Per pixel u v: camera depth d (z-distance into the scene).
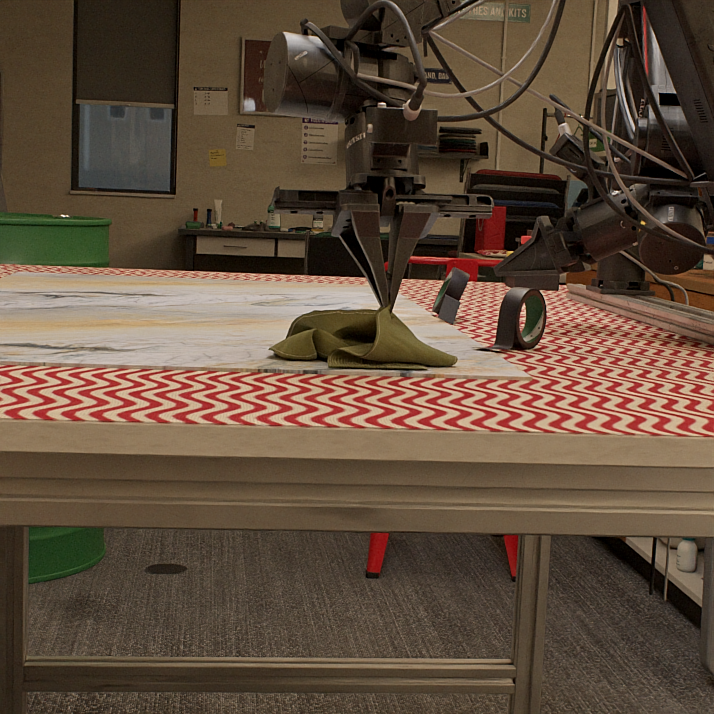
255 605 3.026
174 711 2.392
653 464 0.729
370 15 0.975
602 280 1.629
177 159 7.581
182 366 0.899
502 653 2.777
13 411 0.710
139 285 1.622
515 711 2.089
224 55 7.534
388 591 3.179
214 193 7.633
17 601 1.984
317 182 7.697
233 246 6.932
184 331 1.120
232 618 2.927
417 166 0.986
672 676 2.685
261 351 1.003
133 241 7.615
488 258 4.931
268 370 0.905
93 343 1.007
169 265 7.659
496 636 2.884
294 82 0.955
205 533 3.641
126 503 0.712
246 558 3.411
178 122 7.554
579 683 2.622
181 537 3.588
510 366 0.979
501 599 3.155
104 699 2.433
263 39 7.520
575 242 1.282
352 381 0.882
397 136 0.899
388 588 3.204
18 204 7.508
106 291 1.508
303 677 2.056
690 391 0.906
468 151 7.554
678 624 3.024
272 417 0.727
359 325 0.970
